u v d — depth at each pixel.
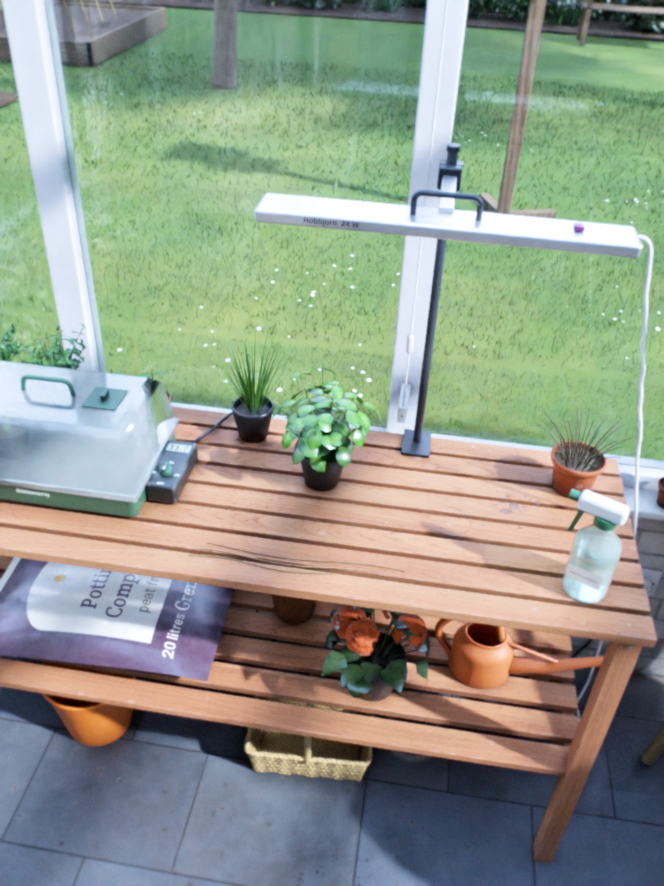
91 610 1.760
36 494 1.496
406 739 1.656
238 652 1.820
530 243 1.180
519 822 1.879
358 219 1.201
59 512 1.508
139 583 1.824
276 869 1.771
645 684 2.213
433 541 1.482
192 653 1.713
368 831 1.849
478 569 1.428
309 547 1.457
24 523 1.479
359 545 1.466
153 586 1.822
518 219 1.222
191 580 1.399
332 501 1.581
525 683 1.780
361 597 1.364
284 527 1.498
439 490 1.605
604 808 1.914
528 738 2.063
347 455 1.510
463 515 1.550
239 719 1.679
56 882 1.729
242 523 1.502
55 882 1.729
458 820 1.878
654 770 2.000
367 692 1.581
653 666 2.215
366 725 1.679
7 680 1.734
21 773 1.931
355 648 1.545
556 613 1.350
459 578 1.408
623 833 1.865
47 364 1.670
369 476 1.631
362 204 1.248
